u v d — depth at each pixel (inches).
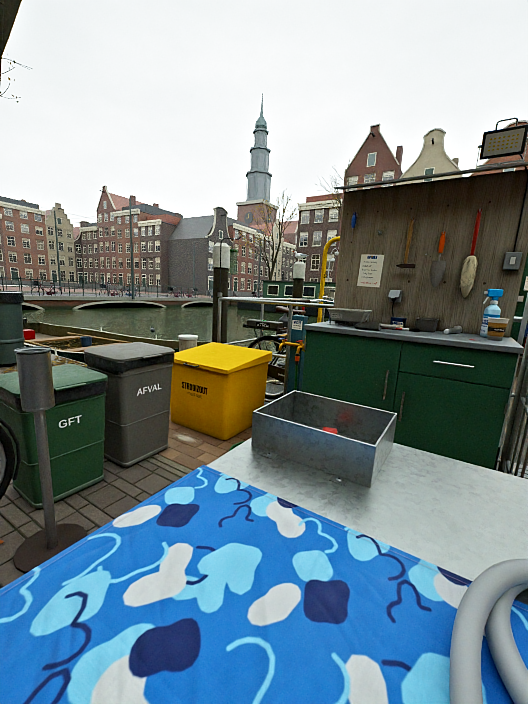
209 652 8.01
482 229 71.12
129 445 75.48
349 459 15.63
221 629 8.57
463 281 72.08
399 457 18.37
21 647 7.92
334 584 10.06
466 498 14.85
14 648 7.89
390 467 17.24
